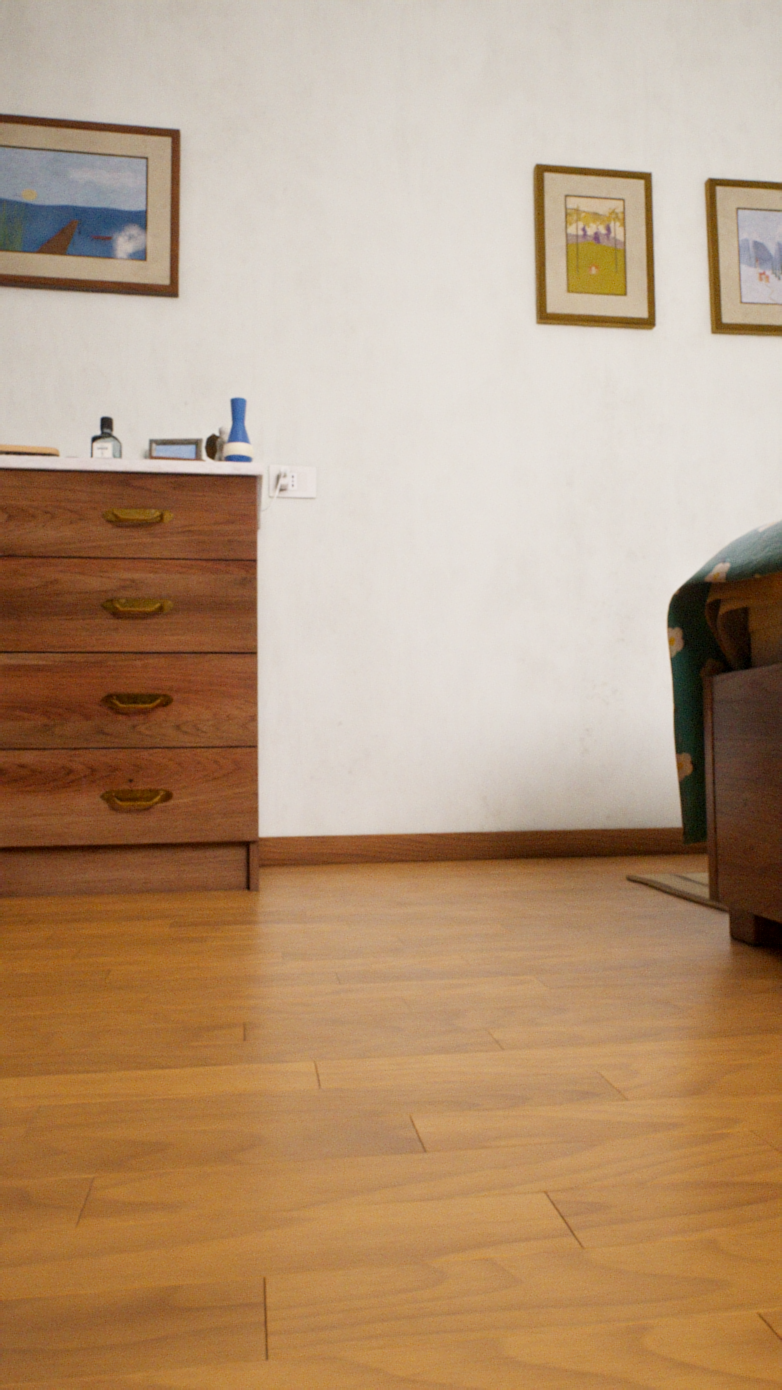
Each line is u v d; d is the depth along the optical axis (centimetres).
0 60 239.7
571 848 247.6
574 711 250.9
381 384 248.7
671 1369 42.5
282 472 235.2
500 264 255.1
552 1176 61.9
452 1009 102.3
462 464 250.5
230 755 191.1
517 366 254.1
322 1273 50.6
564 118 260.0
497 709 248.0
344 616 243.9
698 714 146.1
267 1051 88.5
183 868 193.4
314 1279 50.0
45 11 242.0
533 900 176.5
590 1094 76.5
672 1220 55.9
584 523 254.2
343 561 244.6
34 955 132.6
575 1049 88.1
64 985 115.0
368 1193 59.8
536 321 255.6
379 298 249.9
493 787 246.7
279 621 241.5
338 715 242.2
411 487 248.2
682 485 258.7
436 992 109.6
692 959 125.3
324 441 245.7
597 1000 105.3
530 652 250.1
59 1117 72.9
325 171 249.8
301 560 243.1
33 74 240.7
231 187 246.1
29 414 235.8
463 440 250.9
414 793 243.8
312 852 238.3
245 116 247.7
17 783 185.1
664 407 259.3
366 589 245.0
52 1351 44.2
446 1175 62.2
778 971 118.1
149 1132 69.8
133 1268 51.3
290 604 242.1
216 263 244.4
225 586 192.8
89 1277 50.5
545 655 250.6
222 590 192.7
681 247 262.6
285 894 187.5
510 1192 59.7
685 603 144.6
